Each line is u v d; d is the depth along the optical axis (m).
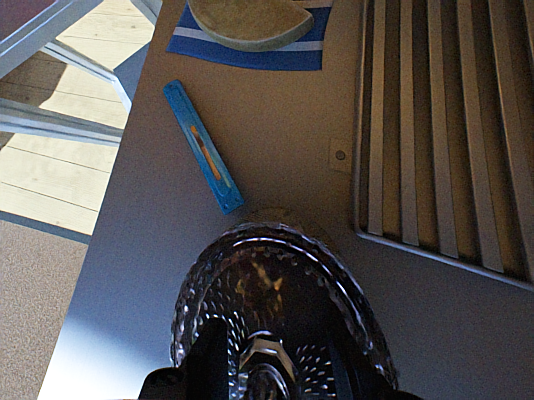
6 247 1.203
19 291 1.127
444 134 0.202
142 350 0.218
